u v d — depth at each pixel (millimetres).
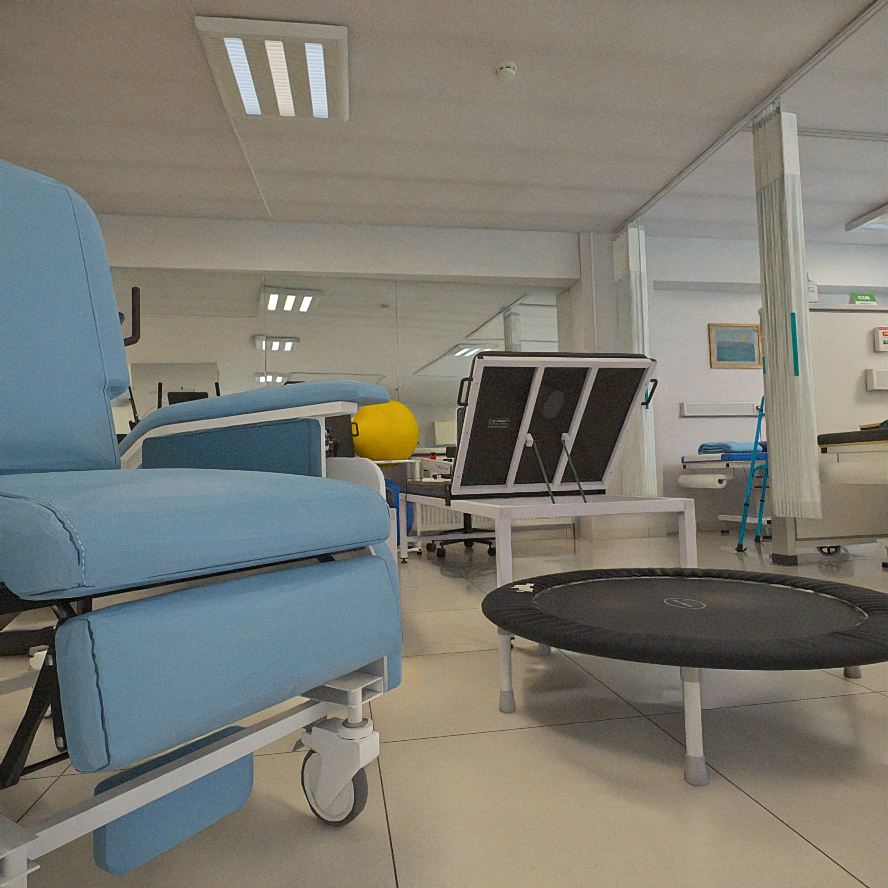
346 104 3110
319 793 979
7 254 1150
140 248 4456
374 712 1451
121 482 667
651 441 4641
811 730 1283
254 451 1160
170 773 766
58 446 1111
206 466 1234
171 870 882
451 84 3078
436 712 1440
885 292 5695
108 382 1245
